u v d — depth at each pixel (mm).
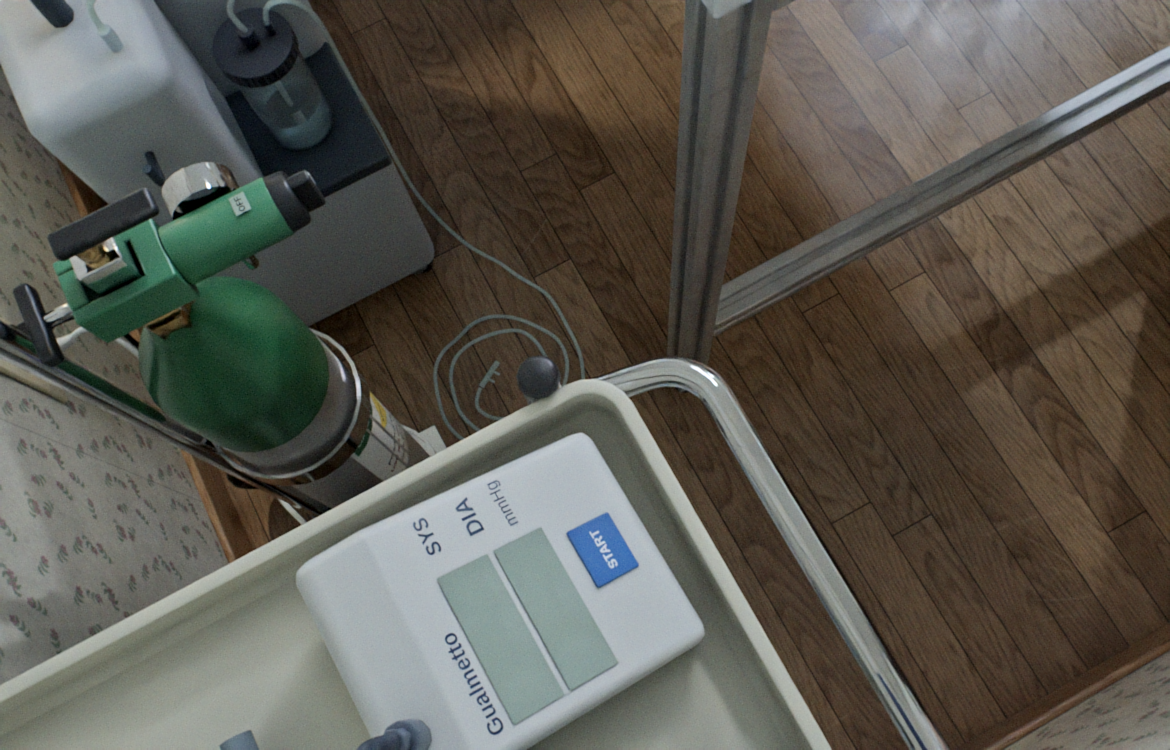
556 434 500
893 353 1301
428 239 1257
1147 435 1254
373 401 904
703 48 627
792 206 1366
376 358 1336
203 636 482
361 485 928
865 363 1299
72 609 790
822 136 1392
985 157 1133
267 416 696
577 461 458
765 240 1354
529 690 405
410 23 1478
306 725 468
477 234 1378
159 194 918
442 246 1376
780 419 1284
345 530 480
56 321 571
